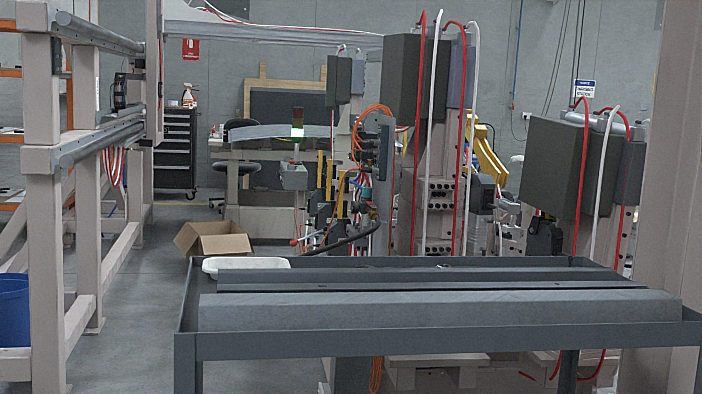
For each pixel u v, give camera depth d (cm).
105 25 719.5
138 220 481.7
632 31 838.4
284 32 431.1
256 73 758.9
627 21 834.7
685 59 173.9
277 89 759.2
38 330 240.1
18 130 486.9
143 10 724.1
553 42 820.8
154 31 416.3
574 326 122.6
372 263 165.4
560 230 215.0
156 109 425.0
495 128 826.0
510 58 813.8
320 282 141.9
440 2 785.1
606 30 831.4
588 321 129.4
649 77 854.0
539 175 208.9
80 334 284.2
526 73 821.1
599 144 191.0
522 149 837.8
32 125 227.7
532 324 127.0
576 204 198.7
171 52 737.3
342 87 362.7
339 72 362.1
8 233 234.7
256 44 753.3
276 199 582.4
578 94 839.0
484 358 201.2
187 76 745.0
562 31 820.6
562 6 814.9
